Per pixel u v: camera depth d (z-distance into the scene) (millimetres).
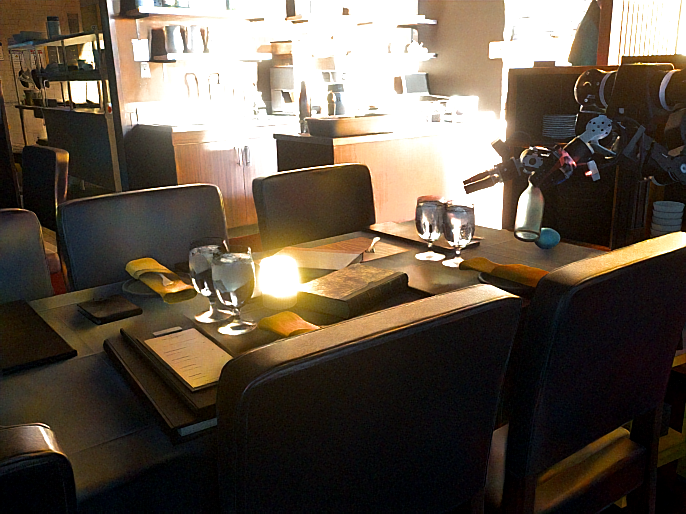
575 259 1676
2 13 10280
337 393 755
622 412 1216
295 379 706
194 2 4849
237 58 5124
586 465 1281
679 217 2548
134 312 1345
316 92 5692
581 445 1162
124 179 5102
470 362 893
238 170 4935
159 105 5084
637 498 1387
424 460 924
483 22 5946
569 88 3017
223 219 1895
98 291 1516
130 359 1075
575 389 1071
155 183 4966
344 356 737
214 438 889
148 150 4949
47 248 3051
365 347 753
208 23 5197
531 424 1042
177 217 1804
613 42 2894
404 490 919
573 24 4781
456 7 6157
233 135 4868
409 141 3792
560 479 1239
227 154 4849
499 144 1747
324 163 3545
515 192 2996
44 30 10702
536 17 5017
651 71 1658
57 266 2958
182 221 1813
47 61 10808
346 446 806
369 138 3584
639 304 1083
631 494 1398
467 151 4127
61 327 1300
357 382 767
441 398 888
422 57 6352
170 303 1396
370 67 6316
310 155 3635
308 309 1356
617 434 1377
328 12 5884
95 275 1681
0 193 4290
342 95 3876
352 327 781
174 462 850
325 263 1602
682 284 1160
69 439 892
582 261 1025
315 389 731
